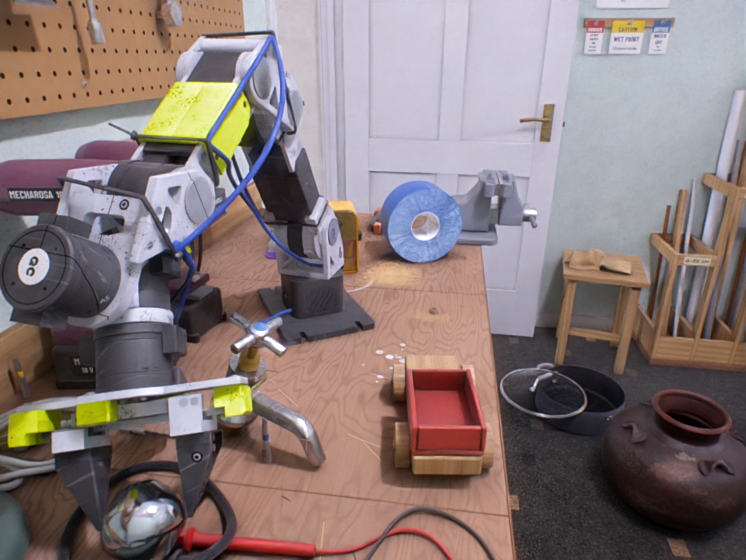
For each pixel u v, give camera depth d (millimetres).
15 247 340
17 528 402
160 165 417
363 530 426
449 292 858
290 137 591
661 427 1498
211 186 437
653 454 1455
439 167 2310
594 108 2246
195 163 430
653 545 1472
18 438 372
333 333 716
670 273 2172
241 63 477
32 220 620
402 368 575
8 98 550
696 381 2221
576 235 2466
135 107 804
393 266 962
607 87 2208
